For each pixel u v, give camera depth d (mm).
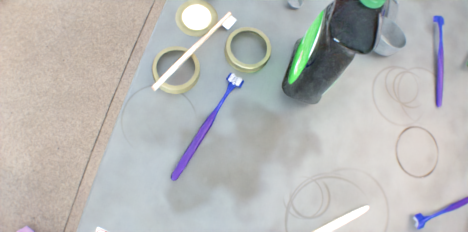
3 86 1449
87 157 1420
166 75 551
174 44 608
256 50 621
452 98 643
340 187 579
